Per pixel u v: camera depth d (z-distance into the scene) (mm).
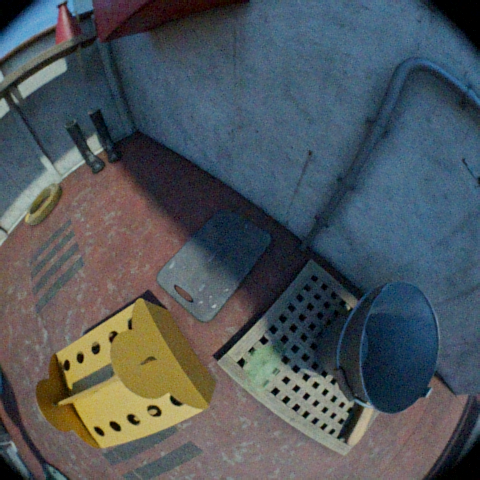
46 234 686
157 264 616
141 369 219
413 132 177
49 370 208
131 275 593
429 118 132
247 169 637
